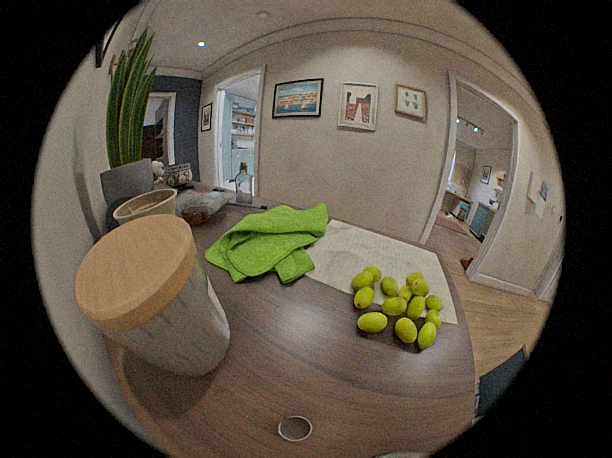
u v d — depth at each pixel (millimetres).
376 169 1244
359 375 69
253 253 177
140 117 166
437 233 2080
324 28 721
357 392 56
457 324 82
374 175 1274
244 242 199
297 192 1738
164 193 159
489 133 1040
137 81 91
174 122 1706
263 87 1378
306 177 1615
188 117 1904
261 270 157
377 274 149
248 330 102
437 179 969
